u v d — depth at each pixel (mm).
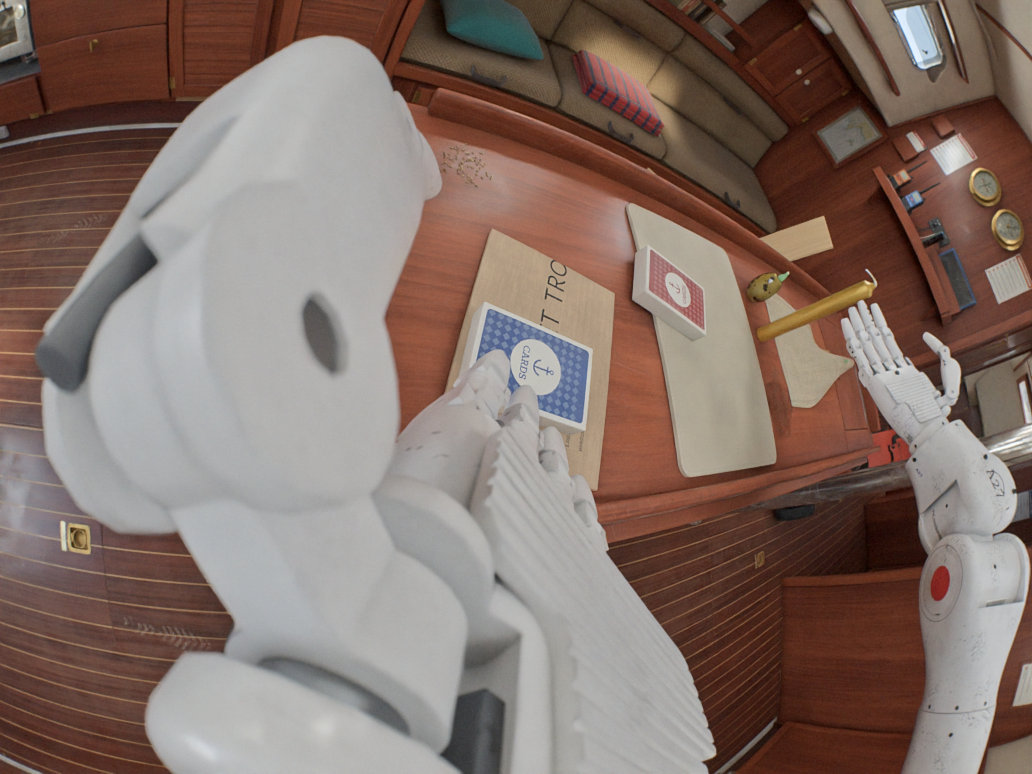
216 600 651
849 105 1233
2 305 433
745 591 1471
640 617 61
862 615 1212
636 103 1160
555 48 1182
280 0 565
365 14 682
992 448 495
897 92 816
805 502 1002
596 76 1095
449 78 941
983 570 142
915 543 2072
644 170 418
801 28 952
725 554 1452
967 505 178
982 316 843
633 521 330
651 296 357
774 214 1769
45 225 531
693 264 452
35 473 459
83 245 614
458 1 806
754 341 493
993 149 607
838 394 659
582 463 291
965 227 855
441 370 263
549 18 1073
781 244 1050
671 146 1334
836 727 1108
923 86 729
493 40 876
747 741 1282
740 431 408
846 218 1400
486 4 814
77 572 472
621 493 308
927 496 236
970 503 175
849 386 724
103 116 611
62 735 252
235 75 734
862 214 1320
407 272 269
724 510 397
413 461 52
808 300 696
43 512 452
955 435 213
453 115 324
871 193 1255
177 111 765
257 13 567
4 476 392
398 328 255
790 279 664
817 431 548
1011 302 704
